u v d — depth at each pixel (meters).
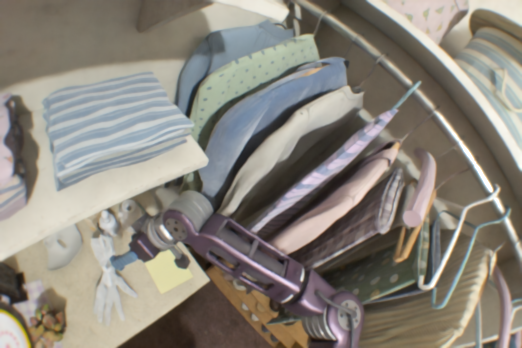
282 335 1.171
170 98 0.539
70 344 0.309
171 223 0.285
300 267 0.332
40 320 0.259
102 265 0.467
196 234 0.289
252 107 0.358
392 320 0.450
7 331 0.192
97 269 0.486
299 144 0.568
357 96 0.494
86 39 0.241
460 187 0.588
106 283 0.480
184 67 0.439
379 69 0.642
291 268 0.322
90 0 0.192
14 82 0.172
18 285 0.290
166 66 0.439
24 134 0.211
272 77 0.480
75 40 0.225
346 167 0.864
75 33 0.215
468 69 0.292
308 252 0.645
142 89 0.338
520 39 0.174
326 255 0.455
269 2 0.183
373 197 0.529
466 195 0.579
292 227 0.401
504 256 0.505
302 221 0.385
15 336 0.203
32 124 0.228
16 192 0.145
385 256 0.523
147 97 0.330
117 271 0.521
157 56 0.397
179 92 0.479
